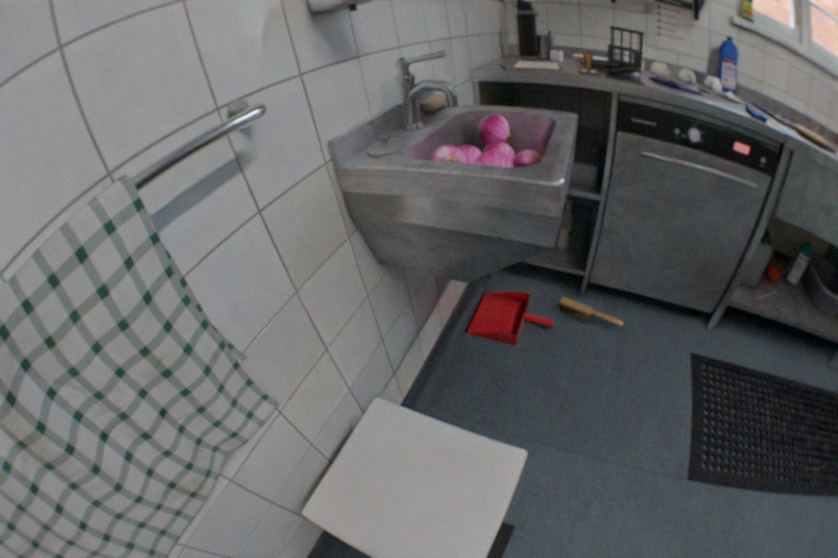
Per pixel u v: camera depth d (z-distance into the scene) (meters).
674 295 1.096
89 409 0.206
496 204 0.444
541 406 1.063
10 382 0.124
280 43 0.358
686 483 0.728
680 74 0.834
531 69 0.866
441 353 1.252
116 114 0.215
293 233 0.494
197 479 0.315
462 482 0.580
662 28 0.823
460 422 1.079
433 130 0.601
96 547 0.177
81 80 0.165
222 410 0.351
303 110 0.439
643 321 1.215
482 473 0.586
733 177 0.655
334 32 0.430
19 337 0.137
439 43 0.723
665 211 0.918
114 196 0.198
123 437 0.240
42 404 0.155
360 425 0.702
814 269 0.755
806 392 0.699
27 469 0.131
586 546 0.703
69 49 0.136
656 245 1.017
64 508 0.156
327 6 0.355
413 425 0.685
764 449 0.669
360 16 0.463
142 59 0.213
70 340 0.181
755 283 0.923
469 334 1.340
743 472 0.650
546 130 0.633
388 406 0.727
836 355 0.656
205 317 0.342
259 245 0.441
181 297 0.282
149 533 0.249
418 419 0.693
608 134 0.897
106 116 0.206
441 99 0.677
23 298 0.138
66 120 0.169
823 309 0.717
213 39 0.274
